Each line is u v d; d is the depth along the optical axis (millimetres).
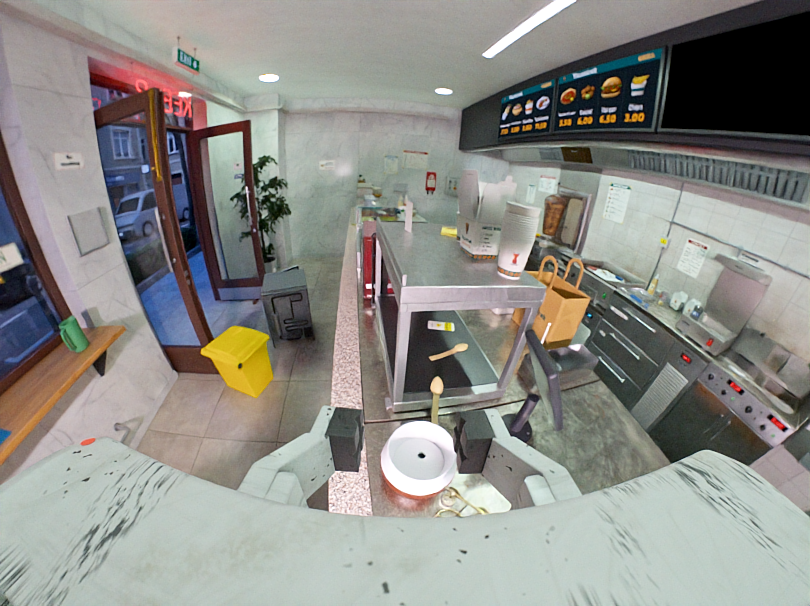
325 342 2299
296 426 1496
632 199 1798
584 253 2593
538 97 1647
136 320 1234
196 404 1485
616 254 2120
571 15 715
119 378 1025
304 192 3708
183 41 887
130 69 712
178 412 1384
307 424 1523
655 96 710
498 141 2539
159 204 1042
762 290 697
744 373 700
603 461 483
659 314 1300
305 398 1712
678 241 1388
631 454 482
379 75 2186
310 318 2161
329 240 4219
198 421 1368
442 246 710
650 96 737
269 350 2127
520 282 517
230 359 1408
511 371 644
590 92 1124
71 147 549
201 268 3812
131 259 2766
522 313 1036
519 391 726
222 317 2517
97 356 730
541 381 505
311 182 3644
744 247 832
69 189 605
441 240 772
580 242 2633
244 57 1387
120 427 923
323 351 2186
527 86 1795
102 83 651
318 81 2279
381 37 1355
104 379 900
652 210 1598
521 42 1160
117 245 1025
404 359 550
